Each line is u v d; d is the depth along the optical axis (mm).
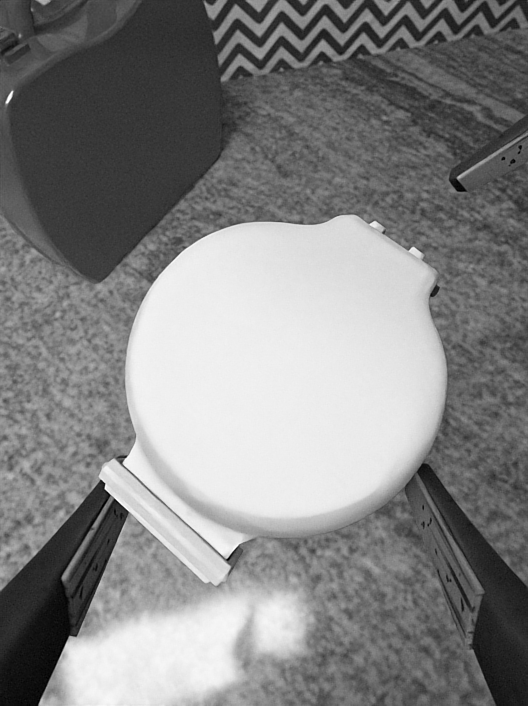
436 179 569
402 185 565
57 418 430
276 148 604
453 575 75
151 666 335
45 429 425
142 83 425
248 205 556
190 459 65
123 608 354
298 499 63
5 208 409
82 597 72
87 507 83
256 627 345
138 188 487
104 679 332
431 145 599
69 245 439
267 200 559
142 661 337
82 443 418
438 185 564
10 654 55
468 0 668
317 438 65
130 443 417
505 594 65
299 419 66
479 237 522
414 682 327
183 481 65
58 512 389
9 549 376
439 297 484
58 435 422
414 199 553
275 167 587
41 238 418
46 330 477
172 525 76
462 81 663
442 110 633
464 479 394
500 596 64
